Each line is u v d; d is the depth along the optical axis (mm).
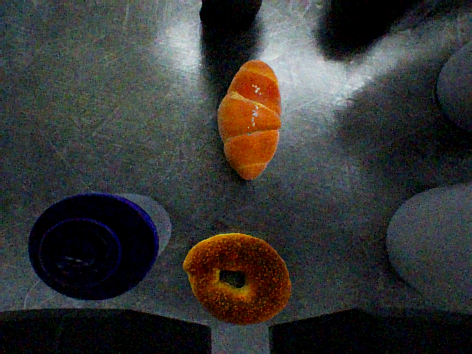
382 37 299
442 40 299
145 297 286
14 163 291
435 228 210
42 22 298
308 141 294
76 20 298
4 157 292
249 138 246
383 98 296
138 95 295
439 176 293
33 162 292
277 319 286
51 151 292
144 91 295
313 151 293
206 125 294
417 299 287
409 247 238
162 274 287
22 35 297
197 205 290
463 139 294
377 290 288
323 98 296
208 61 297
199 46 297
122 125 294
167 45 297
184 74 296
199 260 266
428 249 210
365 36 299
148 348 55
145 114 294
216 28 298
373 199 291
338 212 291
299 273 288
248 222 290
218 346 285
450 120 295
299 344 72
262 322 286
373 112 295
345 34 299
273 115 249
